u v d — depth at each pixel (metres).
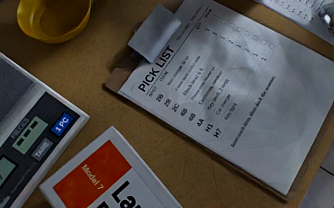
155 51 0.433
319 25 0.442
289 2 0.458
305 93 0.404
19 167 0.365
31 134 0.371
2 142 0.361
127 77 0.430
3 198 0.357
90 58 0.448
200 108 0.406
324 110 0.394
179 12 0.459
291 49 0.426
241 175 0.379
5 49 0.463
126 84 0.423
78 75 0.439
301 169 0.373
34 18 0.465
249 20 0.446
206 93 0.413
